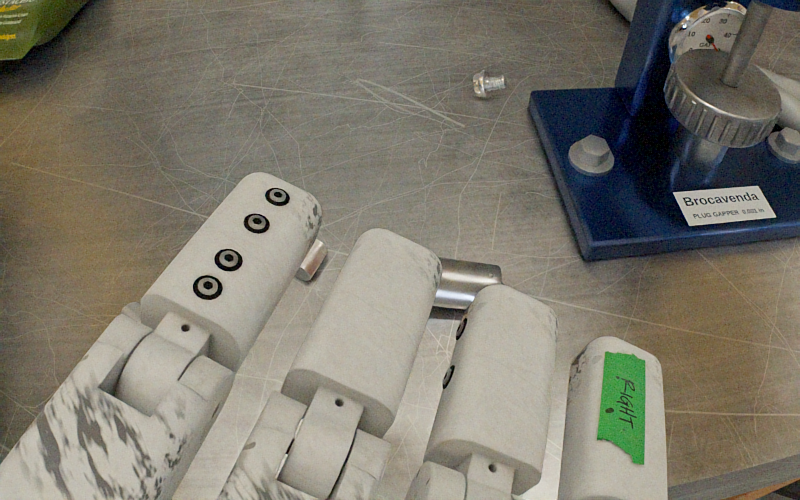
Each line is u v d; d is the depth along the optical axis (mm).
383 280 75
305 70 262
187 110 248
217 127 239
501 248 195
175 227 205
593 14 290
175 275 64
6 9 284
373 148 227
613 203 194
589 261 191
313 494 56
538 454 65
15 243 203
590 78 254
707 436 151
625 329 174
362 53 269
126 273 193
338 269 192
